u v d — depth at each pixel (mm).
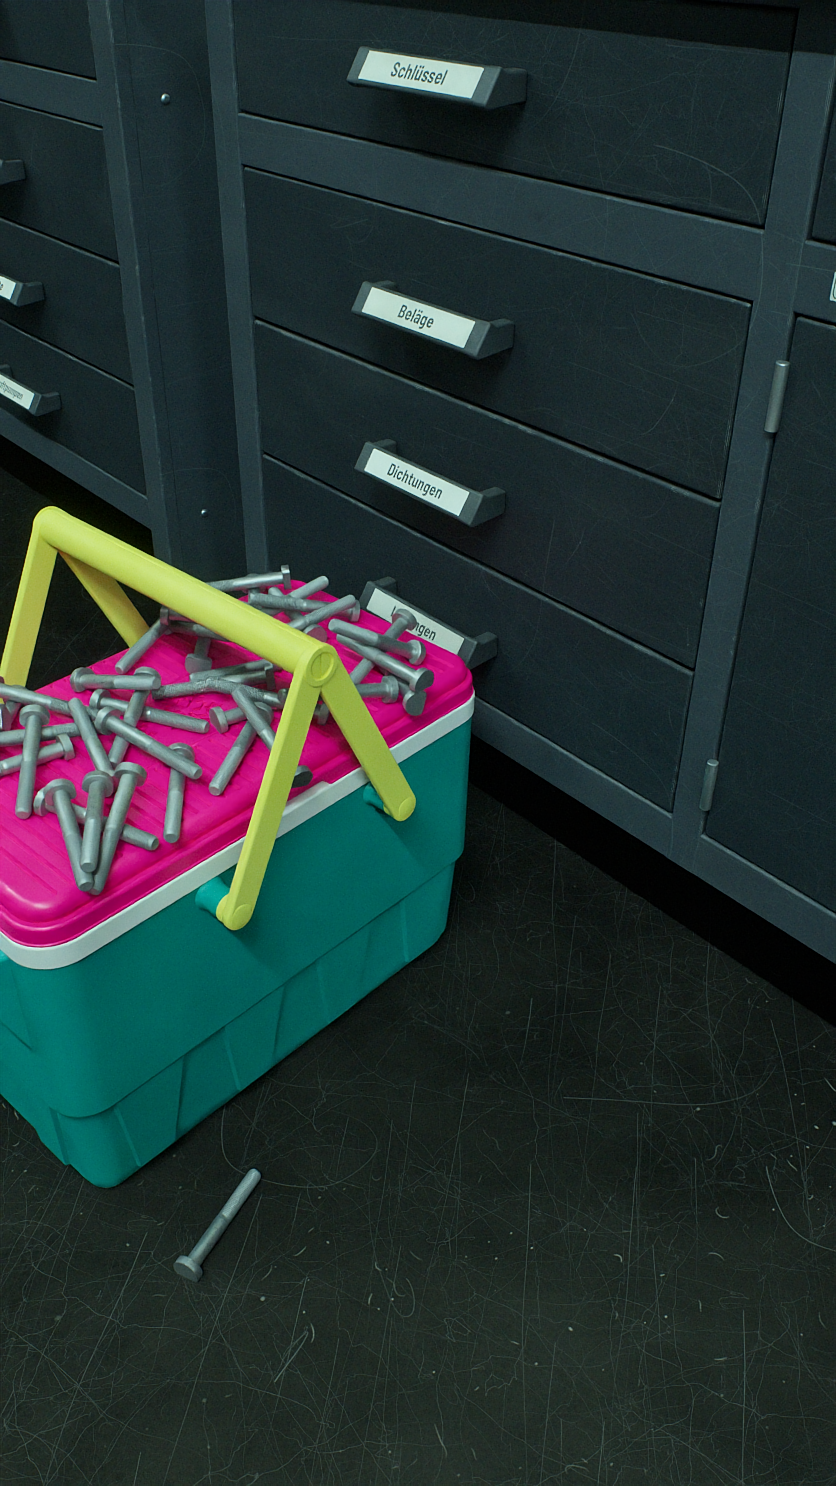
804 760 897
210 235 1388
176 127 1308
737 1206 981
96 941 828
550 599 1046
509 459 1016
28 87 1383
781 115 734
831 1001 1160
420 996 1161
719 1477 816
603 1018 1141
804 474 810
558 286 909
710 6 741
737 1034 1126
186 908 885
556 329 926
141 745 908
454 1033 1125
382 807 983
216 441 1512
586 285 889
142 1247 948
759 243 772
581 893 1279
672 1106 1060
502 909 1259
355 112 1003
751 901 990
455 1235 959
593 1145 1027
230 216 1181
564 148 859
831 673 851
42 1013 844
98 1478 812
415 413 1084
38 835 858
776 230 760
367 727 900
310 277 1126
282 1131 1036
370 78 921
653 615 957
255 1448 828
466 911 1256
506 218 922
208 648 1040
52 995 832
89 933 820
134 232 1327
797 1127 1043
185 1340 889
